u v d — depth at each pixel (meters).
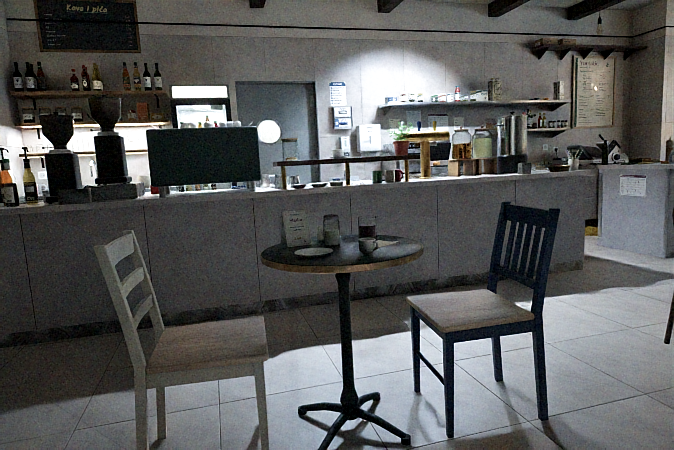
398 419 1.906
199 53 5.272
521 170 3.794
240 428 1.899
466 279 3.817
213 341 1.658
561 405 1.947
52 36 4.853
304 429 1.869
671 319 2.476
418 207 3.611
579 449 1.656
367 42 5.791
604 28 6.728
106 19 4.970
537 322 1.779
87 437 1.891
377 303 3.464
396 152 3.556
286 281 3.391
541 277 1.757
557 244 4.017
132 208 3.045
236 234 3.251
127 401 2.173
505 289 3.655
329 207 3.414
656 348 2.448
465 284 3.820
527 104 6.408
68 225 2.954
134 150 4.947
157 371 1.468
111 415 2.054
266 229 3.305
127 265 3.078
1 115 4.439
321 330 2.965
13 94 4.586
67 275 2.986
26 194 3.006
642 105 6.818
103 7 4.949
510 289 3.649
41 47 4.832
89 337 3.055
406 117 6.051
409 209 3.592
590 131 6.875
